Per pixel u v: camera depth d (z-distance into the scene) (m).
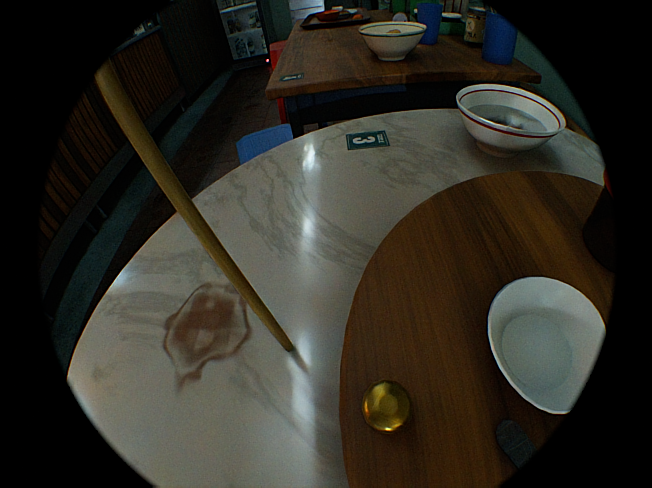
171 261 0.267
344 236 0.259
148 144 0.061
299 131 0.673
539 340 0.130
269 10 3.087
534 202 0.197
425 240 0.186
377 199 0.287
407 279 0.168
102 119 1.482
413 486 0.102
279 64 0.679
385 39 0.527
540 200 0.197
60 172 1.176
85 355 0.207
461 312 0.150
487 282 0.160
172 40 2.215
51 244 1.122
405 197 0.284
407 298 0.160
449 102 0.615
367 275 0.174
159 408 0.176
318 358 0.189
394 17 0.668
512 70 0.514
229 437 0.161
